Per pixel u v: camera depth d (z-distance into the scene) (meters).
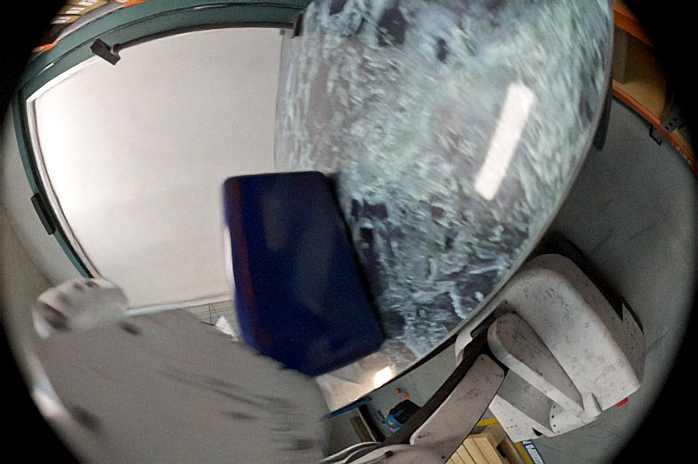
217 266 0.953
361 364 0.324
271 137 0.707
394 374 0.233
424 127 0.145
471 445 0.711
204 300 1.019
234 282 0.204
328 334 0.213
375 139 0.203
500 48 0.074
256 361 0.077
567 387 0.231
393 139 0.180
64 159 0.289
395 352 0.226
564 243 0.478
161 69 0.380
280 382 0.071
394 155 0.183
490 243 0.114
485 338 0.416
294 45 0.397
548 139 0.070
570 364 0.257
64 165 0.297
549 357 0.312
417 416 0.318
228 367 0.062
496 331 0.388
